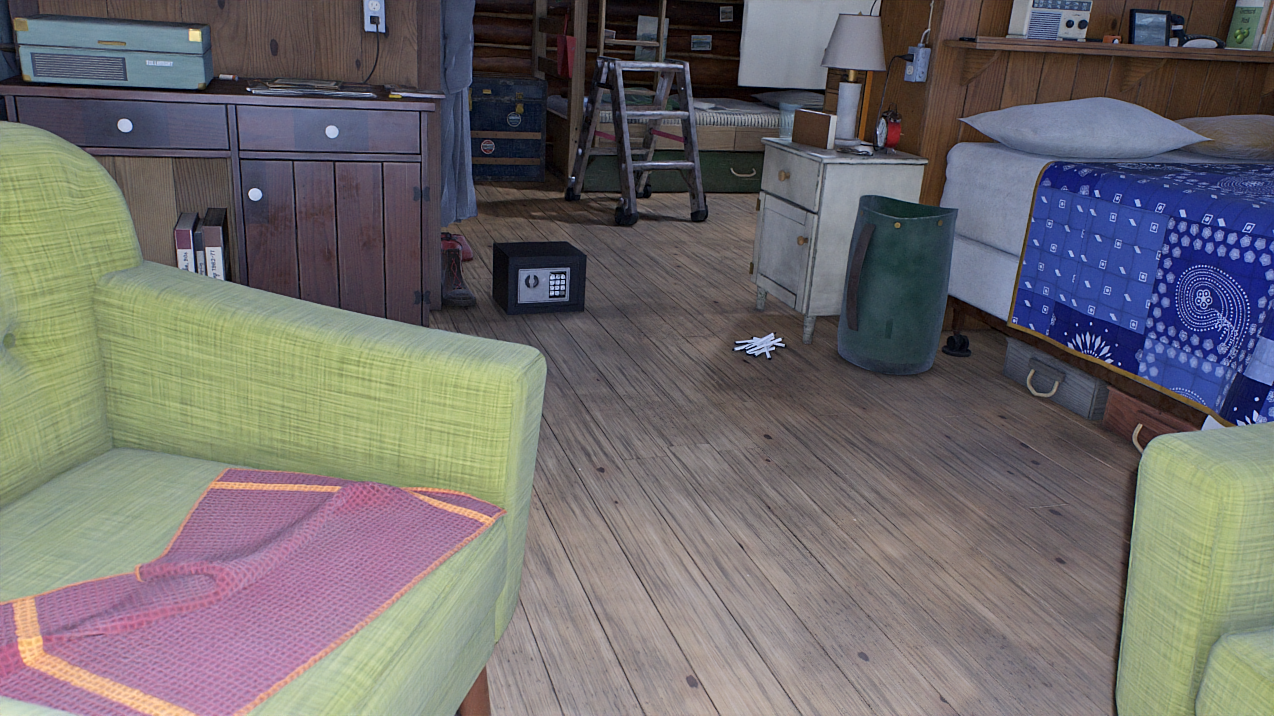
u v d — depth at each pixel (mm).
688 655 1683
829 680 1645
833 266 3244
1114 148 3010
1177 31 3345
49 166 1216
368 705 868
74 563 1013
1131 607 1153
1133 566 1145
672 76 5206
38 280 1194
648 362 3053
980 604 1892
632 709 1546
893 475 2403
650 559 1966
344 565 1025
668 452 2444
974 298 3153
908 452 2538
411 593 1001
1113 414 2749
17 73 7203
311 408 1229
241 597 963
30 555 1021
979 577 1985
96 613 925
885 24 3448
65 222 1230
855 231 3083
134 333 1258
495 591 1158
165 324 1245
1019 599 1919
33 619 917
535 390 1221
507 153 5835
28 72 2433
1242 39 3437
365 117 2716
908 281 2973
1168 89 3515
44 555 1022
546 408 2658
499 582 1168
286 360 1221
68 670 851
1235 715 1013
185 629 911
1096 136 2953
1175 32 3350
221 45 2943
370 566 1027
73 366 1241
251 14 2940
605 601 1818
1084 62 3371
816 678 1648
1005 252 3053
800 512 2193
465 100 3446
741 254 4500
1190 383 2382
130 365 1271
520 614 1764
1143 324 2507
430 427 1199
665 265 4218
